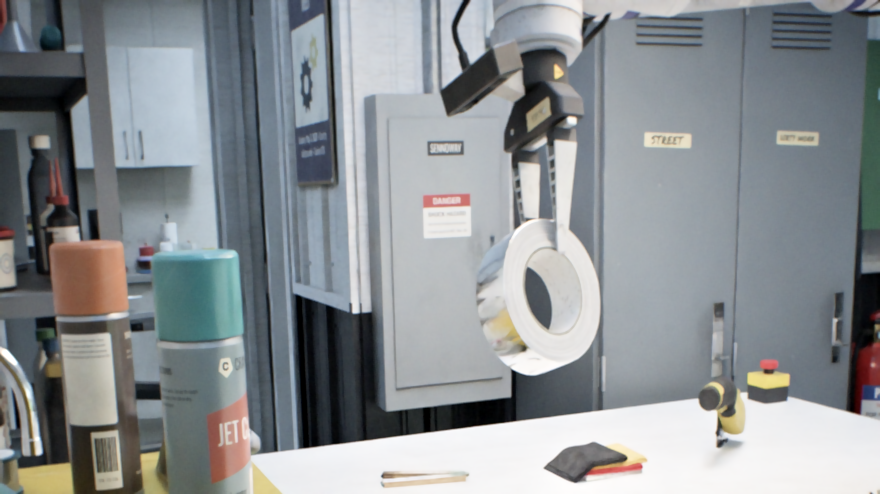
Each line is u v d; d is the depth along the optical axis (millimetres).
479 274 1131
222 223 4171
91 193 6829
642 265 2549
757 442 2143
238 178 4072
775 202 2670
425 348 2741
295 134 3066
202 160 7064
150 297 6552
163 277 769
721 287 2652
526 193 1183
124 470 988
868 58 3073
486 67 1082
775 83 2605
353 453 2144
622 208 2499
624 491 1840
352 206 2697
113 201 1761
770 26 2570
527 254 1112
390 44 2678
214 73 3994
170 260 764
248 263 4135
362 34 2627
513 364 1139
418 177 2650
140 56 6518
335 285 2933
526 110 1156
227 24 3956
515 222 2878
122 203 6914
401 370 2726
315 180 2925
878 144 3145
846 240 2783
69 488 1049
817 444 2115
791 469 1946
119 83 6499
